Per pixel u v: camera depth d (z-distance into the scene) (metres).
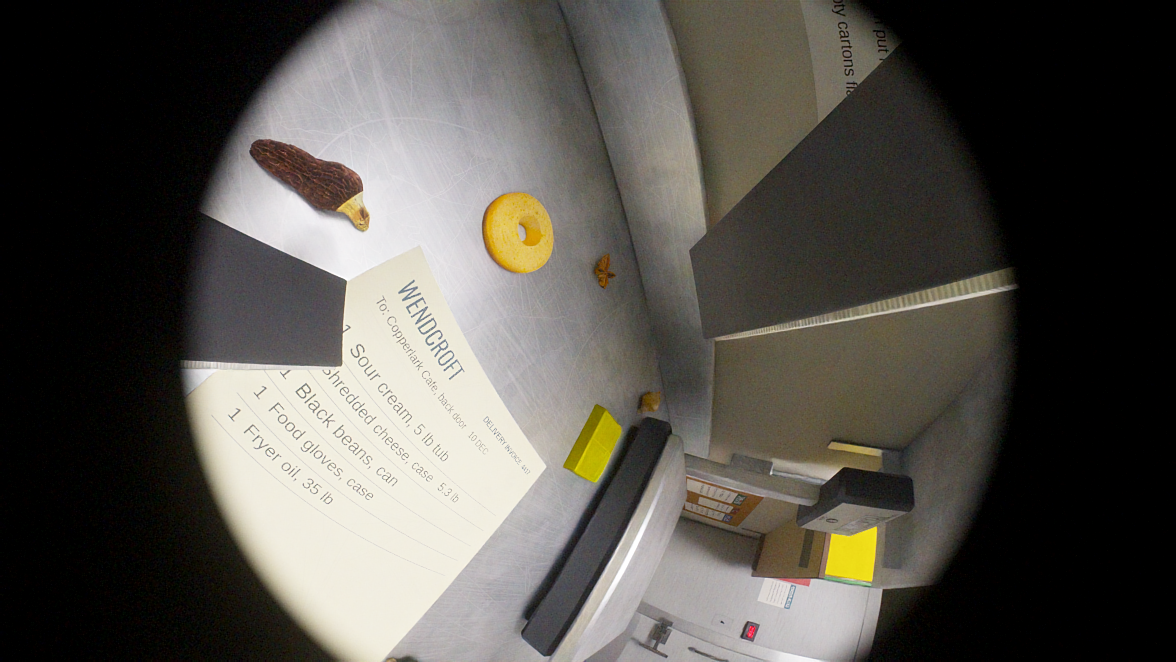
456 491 0.149
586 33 0.163
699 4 0.126
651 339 0.415
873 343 0.253
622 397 0.351
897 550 0.200
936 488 0.180
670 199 0.257
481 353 0.164
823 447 0.430
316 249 0.076
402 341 0.118
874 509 0.205
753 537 1.227
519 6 0.119
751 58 0.145
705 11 0.129
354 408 0.097
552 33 0.154
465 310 0.151
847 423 0.357
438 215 0.126
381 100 0.080
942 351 0.187
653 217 0.282
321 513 0.075
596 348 0.282
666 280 0.334
